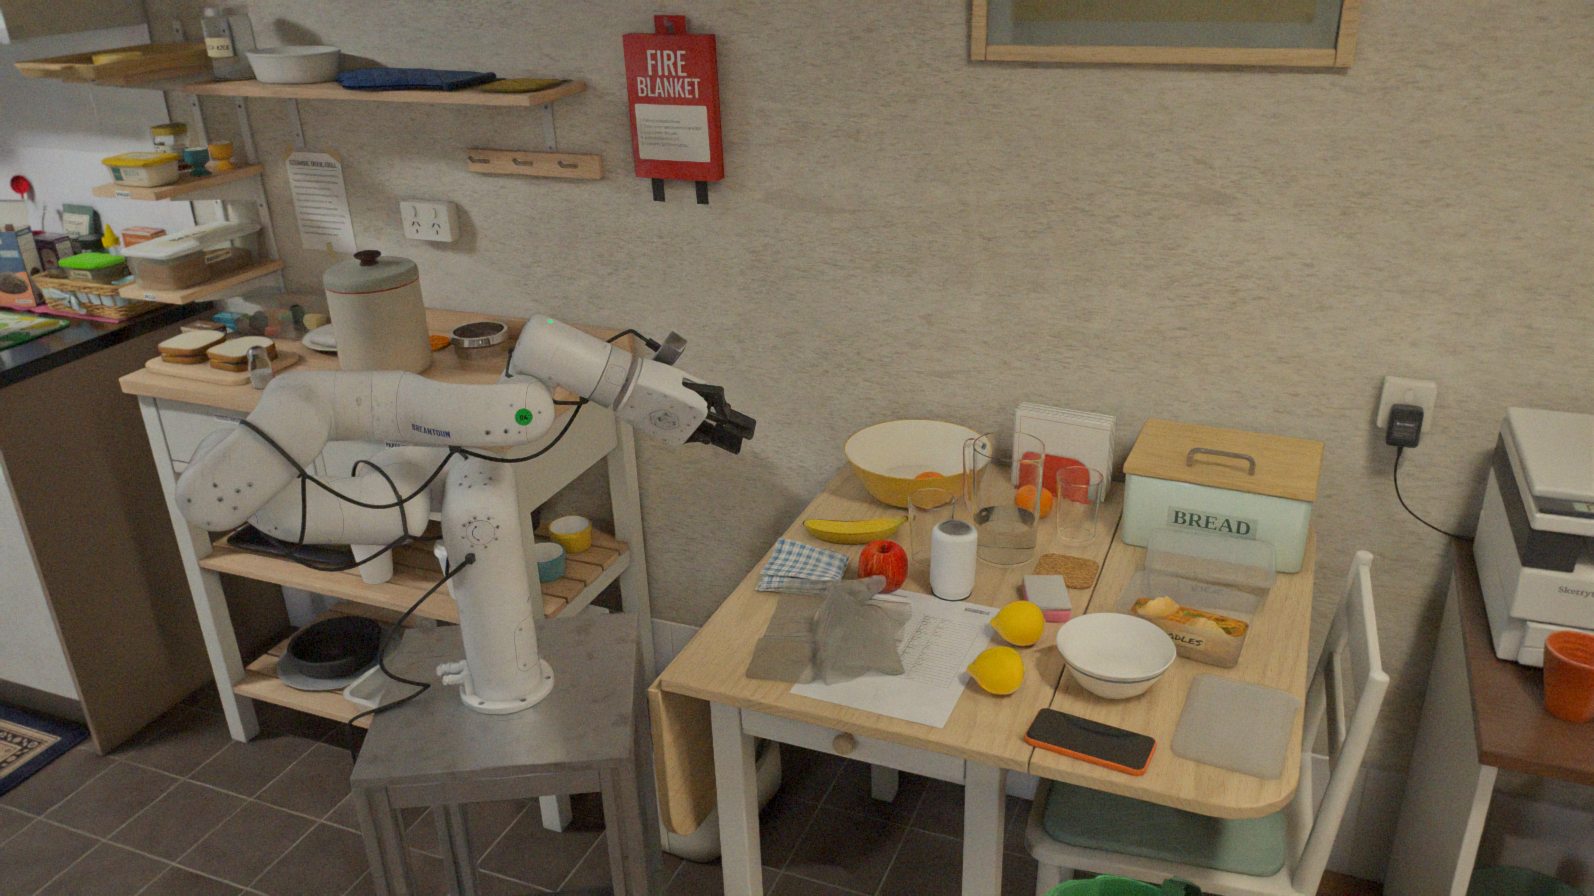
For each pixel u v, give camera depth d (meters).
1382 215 1.834
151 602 2.804
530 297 2.501
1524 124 1.718
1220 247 1.942
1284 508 1.806
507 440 1.451
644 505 2.604
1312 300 1.920
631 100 2.199
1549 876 1.943
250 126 2.602
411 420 1.448
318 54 2.309
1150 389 2.078
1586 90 1.675
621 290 2.409
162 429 2.448
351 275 2.271
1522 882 1.966
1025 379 2.158
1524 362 1.839
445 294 2.583
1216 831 1.750
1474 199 1.779
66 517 2.577
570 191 2.364
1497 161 1.749
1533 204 1.753
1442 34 1.713
